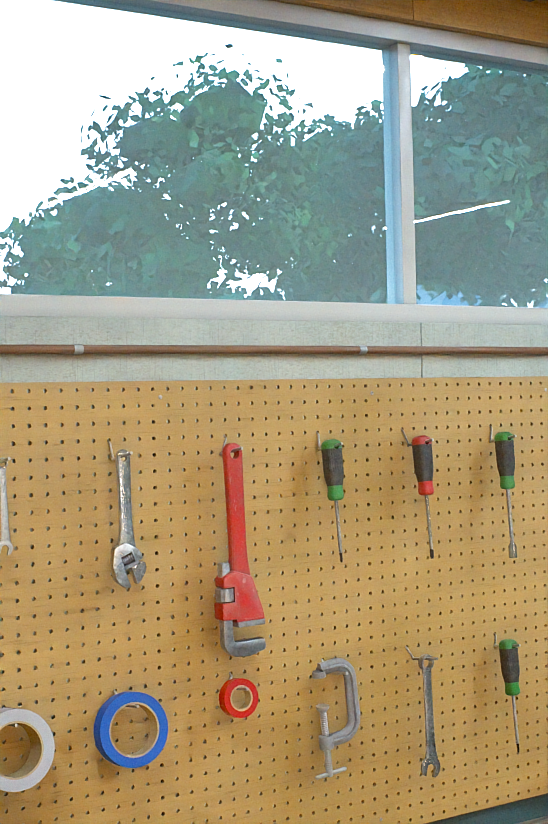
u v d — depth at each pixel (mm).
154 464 1961
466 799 2280
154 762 1957
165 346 1976
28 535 1853
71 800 1886
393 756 2195
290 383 2091
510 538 2267
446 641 2258
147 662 1952
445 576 2258
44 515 1867
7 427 1838
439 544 2252
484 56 2381
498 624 2322
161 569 1966
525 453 2360
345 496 2147
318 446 2116
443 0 2292
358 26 2218
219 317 2068
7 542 1789
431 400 2245
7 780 1757
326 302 2178
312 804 2108
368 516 2171
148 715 1916
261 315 2110
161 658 1964
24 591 1849
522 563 2354
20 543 1847
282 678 2079
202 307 2052
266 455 2066
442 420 2257
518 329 2379
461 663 2276
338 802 2135
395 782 2197
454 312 2325
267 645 2064
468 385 2292
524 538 2357
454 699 2267
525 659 2356
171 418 1977
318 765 2114
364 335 2194
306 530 2105
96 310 1955
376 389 2182
